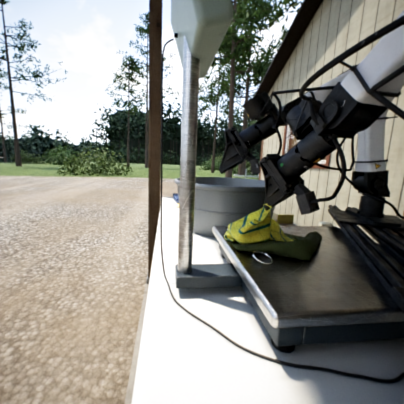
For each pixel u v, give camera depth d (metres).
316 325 0.308
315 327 0.331
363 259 0.489
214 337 0.367
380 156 0.668
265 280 0.385
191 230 0.469
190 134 0.433
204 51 0.393
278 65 4.362
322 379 0.302
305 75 3.696
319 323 0.306
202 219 0.849
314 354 0.342
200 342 0.356
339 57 0.248
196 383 0.290
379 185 0.668
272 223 0.590
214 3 0.306
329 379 0.302
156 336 0.365
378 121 0.652
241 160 0.663
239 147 0.671
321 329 0.333
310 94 0.634
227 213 0.807
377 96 0.312
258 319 0.413
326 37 3.217
